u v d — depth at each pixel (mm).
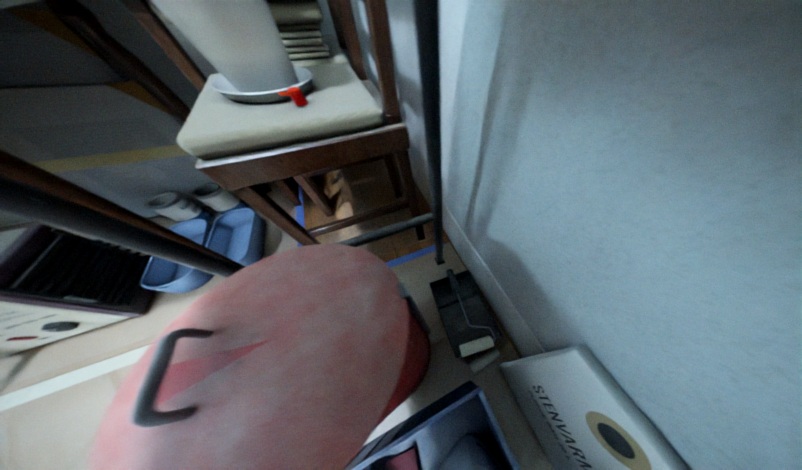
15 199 193
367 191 984
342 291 233
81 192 373
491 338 506
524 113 250
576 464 358
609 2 151
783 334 137
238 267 367
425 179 826
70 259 548
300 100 373
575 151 209
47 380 547
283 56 379
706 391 188
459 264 730
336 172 1079
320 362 190
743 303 146
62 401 522
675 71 134
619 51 154
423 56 220
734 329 155
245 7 315
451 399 395
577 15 170
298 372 186
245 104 382
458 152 459
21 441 484
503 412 484
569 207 240
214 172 342
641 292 203
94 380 544
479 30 271
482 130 343
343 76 478
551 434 399
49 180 347
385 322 218
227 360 192
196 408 173
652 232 175
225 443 161
